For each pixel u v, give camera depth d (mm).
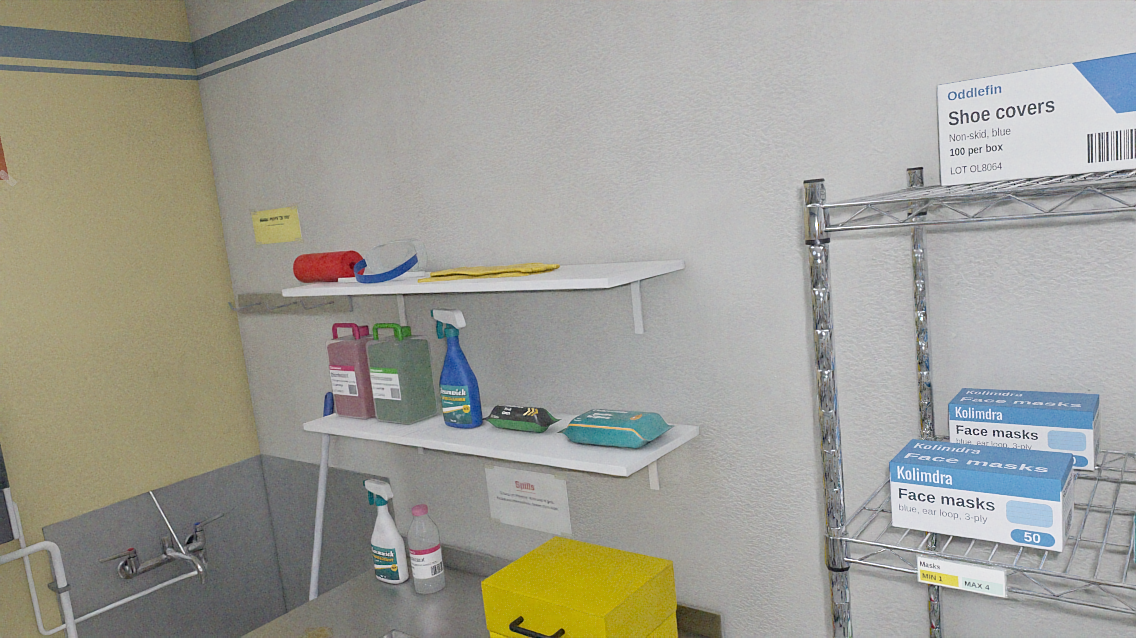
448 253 2016
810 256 972
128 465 2399
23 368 2186
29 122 2194
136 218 2414
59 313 2253
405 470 2275
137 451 2419
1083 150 1047
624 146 1652
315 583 2367
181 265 2520
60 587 2196
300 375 2505
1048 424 1157
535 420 1712
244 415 2687
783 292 1501
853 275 1417
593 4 1637
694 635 1740
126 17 2389
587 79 1677
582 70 1681
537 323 1880
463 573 2163
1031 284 1253
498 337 1964
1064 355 1243
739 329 1569
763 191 1489
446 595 2048
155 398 2460
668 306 1657
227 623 2639
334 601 2082
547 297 1848
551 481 1941
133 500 2407
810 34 1388
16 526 2024
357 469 2412
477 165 1905
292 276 2437
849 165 1388
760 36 1441
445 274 1767
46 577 2231
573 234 1771
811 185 955
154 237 2455
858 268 1410
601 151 1688
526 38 1753
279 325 2526
